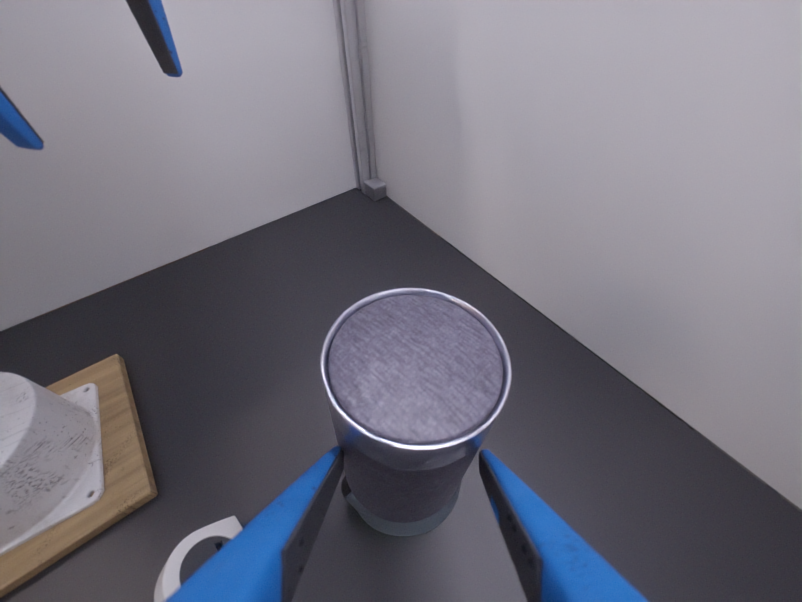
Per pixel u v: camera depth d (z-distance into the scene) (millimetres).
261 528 94
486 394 133
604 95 259
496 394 134
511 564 266
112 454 309
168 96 380
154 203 436
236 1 367
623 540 276
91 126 356
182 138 412
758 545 273
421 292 173
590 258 336
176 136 407
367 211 576
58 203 378
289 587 90
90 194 390
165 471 312
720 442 318
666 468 311
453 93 375
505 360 145
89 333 415
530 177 347
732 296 255
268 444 327
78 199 386
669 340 311
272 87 439
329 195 598
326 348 145
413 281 468
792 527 281
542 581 84
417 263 491
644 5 217
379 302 167
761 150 206
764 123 200
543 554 86
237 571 77
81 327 421
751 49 191
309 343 403
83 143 360
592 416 343
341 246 517
